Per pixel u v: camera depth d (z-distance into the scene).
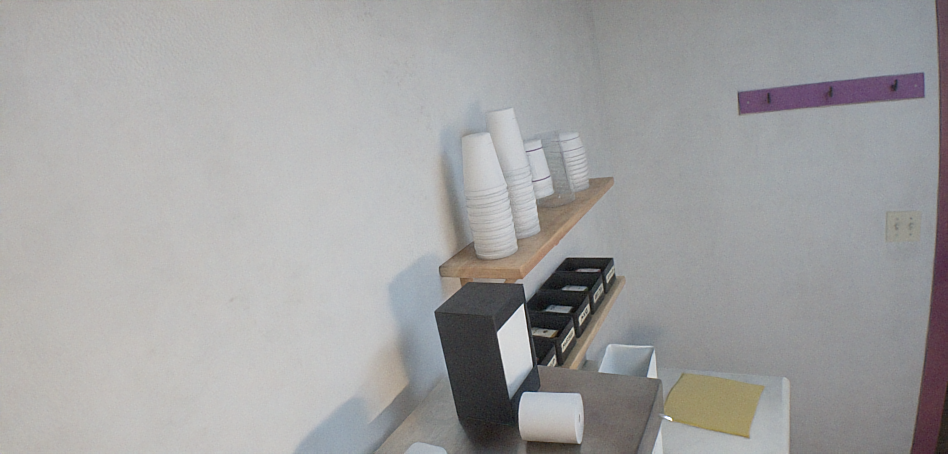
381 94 0.953
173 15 0.621
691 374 1.596
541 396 0.758
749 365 2.185
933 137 1.600
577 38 1.877
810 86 1.739
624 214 2.254
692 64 1.930
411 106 1.029
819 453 2.139
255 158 0.723
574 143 1.422
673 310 2.282
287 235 0.767
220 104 0.678
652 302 2.319
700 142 2.007
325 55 0.838
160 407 0.597
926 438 1.869
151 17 0.597
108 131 0.556
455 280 1.149
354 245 0.884
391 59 0.980
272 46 0.750
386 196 0.958
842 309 1.925
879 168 1.719
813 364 2.045
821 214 1.865
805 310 1.999
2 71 0.464
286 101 0.770
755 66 1.824
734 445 1.282
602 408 0.810
